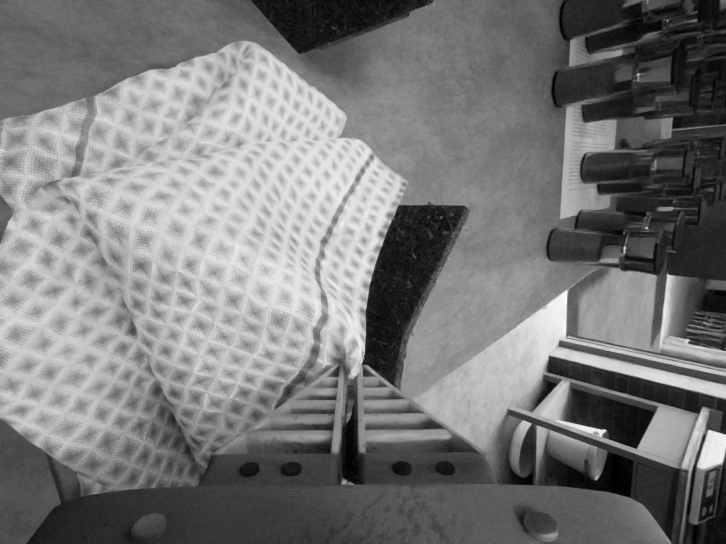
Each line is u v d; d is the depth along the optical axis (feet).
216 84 0.665
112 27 0.582
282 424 0.414
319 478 0.321
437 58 1.090
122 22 0.590
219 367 0.576
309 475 0.324
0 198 0.521
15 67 0.516
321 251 0.673
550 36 1.531
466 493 0.269
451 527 0.244
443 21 1.089
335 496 0.268
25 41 0.520
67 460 0.551
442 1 1.076
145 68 0.617
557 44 1.580
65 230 0.519
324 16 0.688
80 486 0.623
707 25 1.661
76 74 0.560
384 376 0.644
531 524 0.241
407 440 0.381
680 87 1.406
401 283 0.693
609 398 8.007
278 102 0.707
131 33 0.599
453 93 1.157
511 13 1.321
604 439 6.755
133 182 0.504
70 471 0.611
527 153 1.514
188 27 0.652
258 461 0.340
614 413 8.266
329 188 0.740
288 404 0.442
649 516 0.268
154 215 0.491
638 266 1.514
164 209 0.499
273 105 0.699
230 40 0.701
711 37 2.036
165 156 0.596
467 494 0.269
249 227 0.556
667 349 17.989
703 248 16.023
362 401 0.445
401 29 0.983
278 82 0.697
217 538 0.239
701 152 2.379
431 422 0.407
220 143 0.639
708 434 6.752
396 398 0.468
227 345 0.559
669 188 1.867
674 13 1.352
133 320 0.599
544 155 1.617
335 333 0.534
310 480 0.318
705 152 2.367
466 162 1.243
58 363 0.529
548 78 1.561
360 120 0.927
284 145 0.691
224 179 0.573
